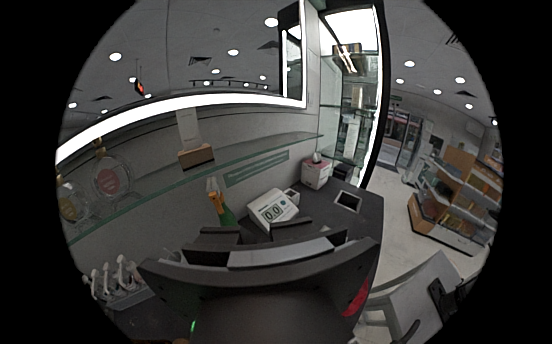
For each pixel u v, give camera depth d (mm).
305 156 616
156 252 167
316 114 562
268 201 390
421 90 1270
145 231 145
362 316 356
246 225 375
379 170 2768
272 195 414
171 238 206
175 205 208
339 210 429
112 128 54
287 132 438
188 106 154
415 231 888
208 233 51
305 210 441
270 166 431
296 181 626
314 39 325
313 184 558
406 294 87
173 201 202
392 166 3068
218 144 256
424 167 1640
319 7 196
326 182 620
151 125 125
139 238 130
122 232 92
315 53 372
